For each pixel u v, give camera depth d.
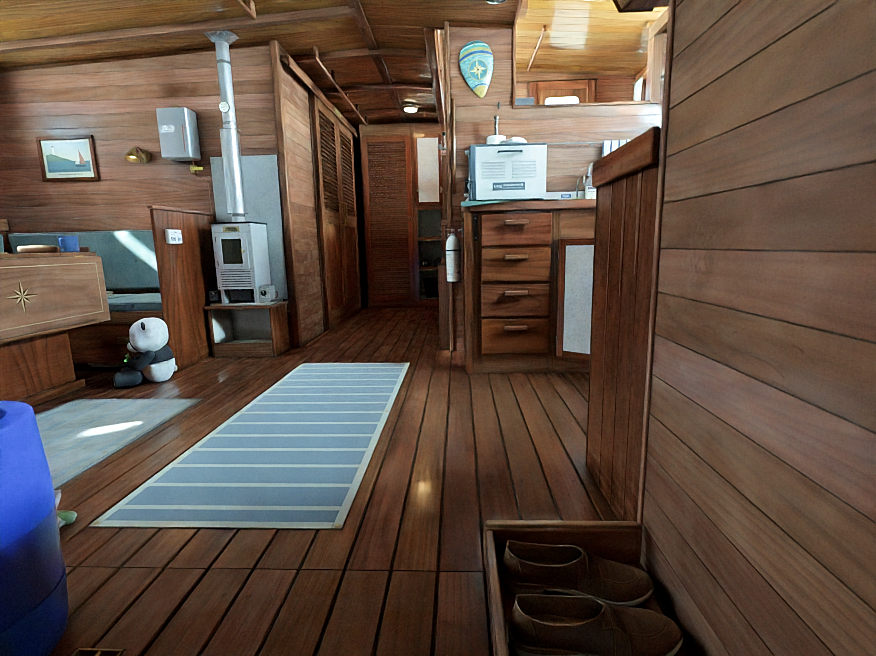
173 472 1.466
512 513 1.209
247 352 3.012
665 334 0.874
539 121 2.788
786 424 0.552
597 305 1.306
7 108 3.075
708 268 0.720
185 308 2.789
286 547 1.092
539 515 1.198
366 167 4.993
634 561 0.963
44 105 3.060
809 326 0.514
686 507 0.801
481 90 2.756
